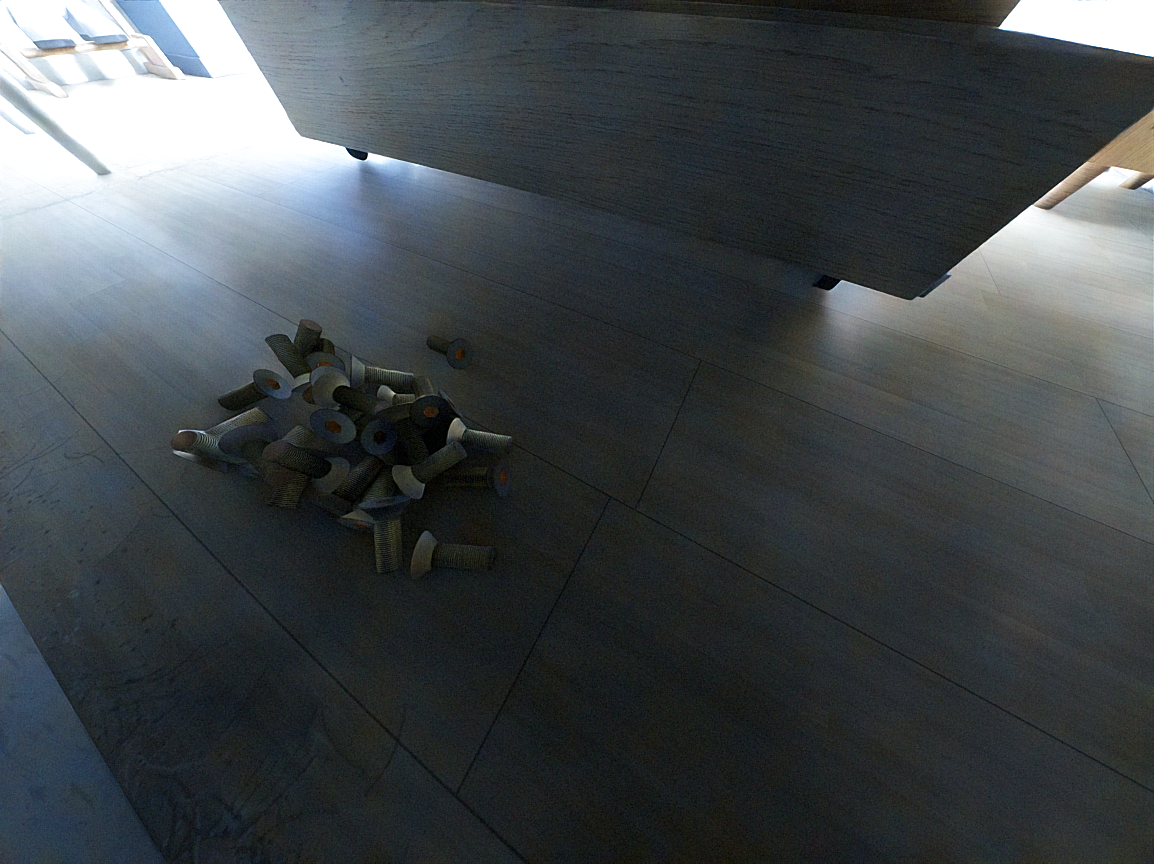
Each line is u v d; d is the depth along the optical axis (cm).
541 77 27.3
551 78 27.0
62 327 28.9
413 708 14.4
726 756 13.6
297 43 36.5
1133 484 21.5
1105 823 12.4
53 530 18.4
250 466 18.0
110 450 21.5
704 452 22.3
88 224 40.9
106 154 57.1
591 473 21.3
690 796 12.9
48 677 14.3
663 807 12.7
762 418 24.1
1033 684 15.1
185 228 40.2
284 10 33.9
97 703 14.1
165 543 18.1
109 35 83.6
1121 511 20.3
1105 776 13.2
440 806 12.6
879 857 12.0
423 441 20.7
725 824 12.5
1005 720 14.3
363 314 30.3
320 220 41.6
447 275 34.2
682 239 39.9
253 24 37.3
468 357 26.2
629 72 24.1
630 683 15.1
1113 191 57.4
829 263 27.6
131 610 16.2
